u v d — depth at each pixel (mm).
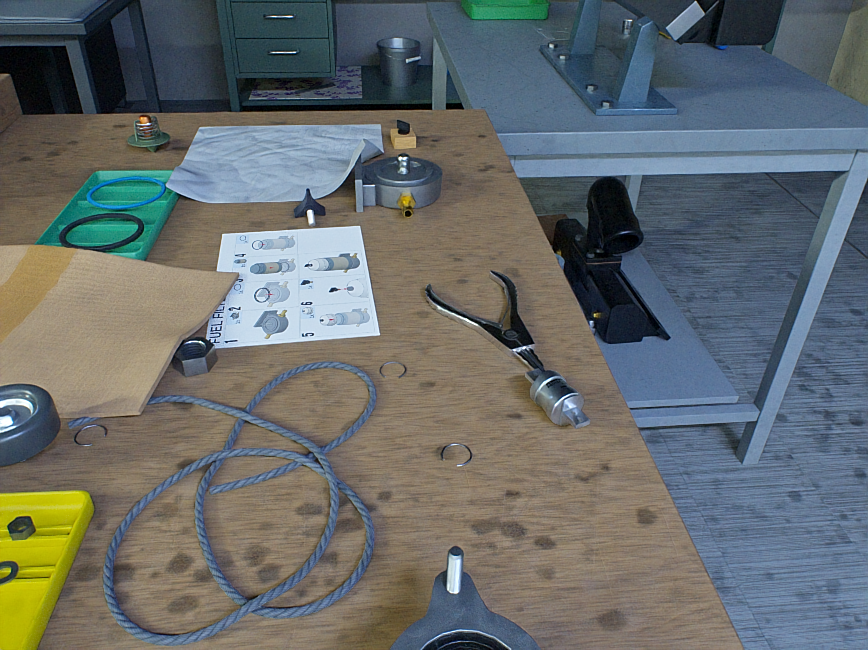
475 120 1094
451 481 487
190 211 818
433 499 474
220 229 783
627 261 2191
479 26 1841
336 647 387
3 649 378
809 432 1855
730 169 1299
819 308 2345
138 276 685
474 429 530
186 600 408
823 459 1775
